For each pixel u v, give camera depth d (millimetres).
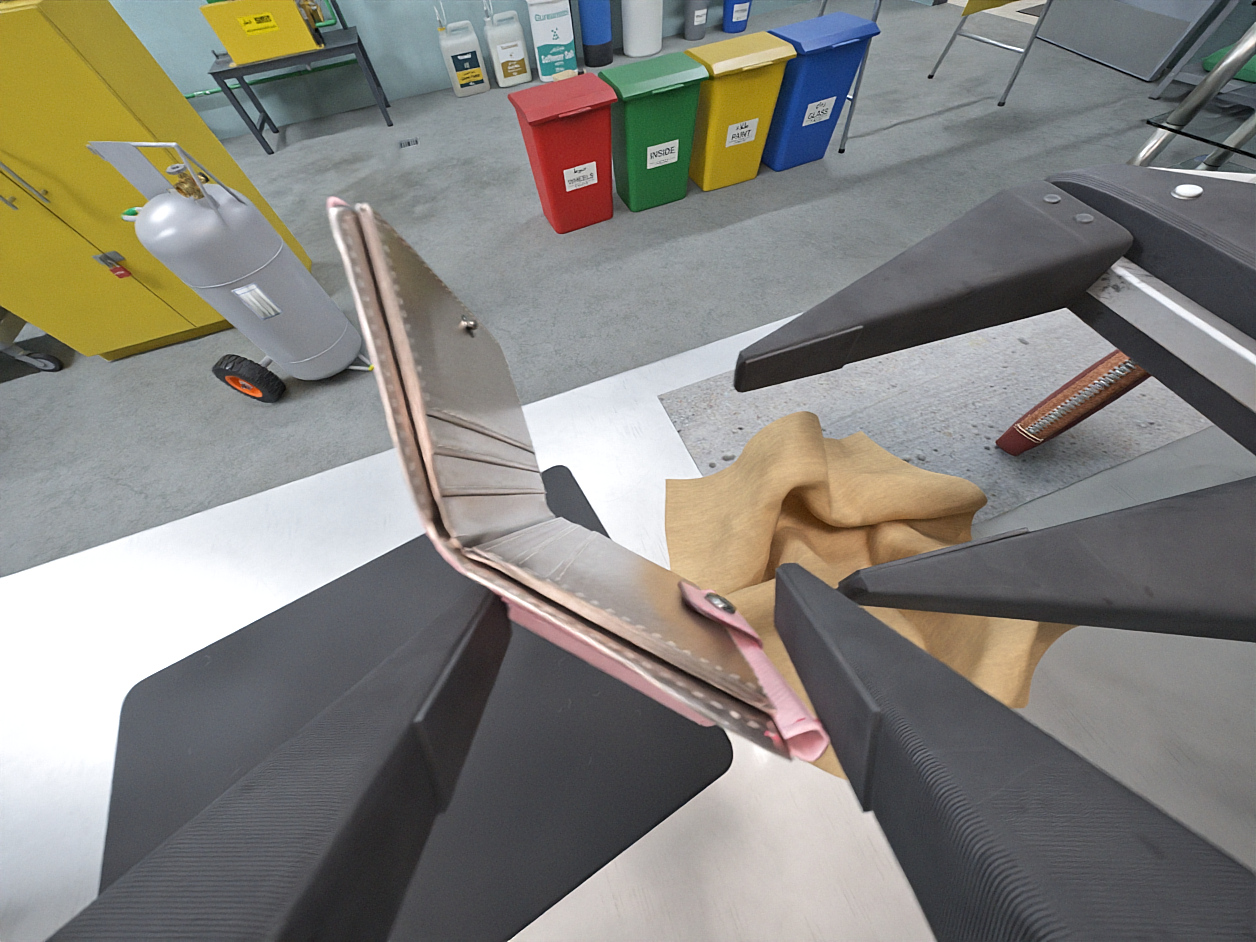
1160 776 189
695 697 67
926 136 2273
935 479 236
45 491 1457
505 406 139
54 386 1760
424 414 80
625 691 222
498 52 3088
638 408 328
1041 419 242
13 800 223
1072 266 121
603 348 1605
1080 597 79
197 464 1464
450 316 112
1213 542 79
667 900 181
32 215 1362
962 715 50
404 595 260
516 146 2667
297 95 3125
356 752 52
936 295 122
